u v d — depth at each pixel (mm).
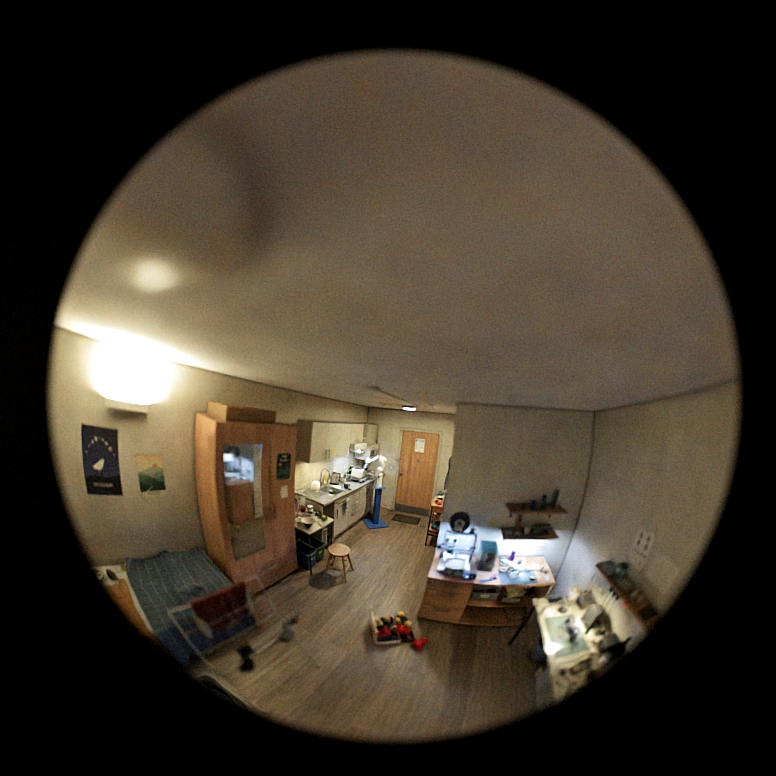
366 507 4052
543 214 140
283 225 202
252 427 1615
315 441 2938
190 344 749
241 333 634
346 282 357
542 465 1761
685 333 134
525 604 1116
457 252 251
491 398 1649
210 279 228
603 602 478
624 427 1060
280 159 98
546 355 562
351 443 3946
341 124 70
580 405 1411
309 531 2085
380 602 1676
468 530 1906
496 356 664
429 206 177
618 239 107
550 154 61
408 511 4554
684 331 133
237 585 700
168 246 103
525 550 1629
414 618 1425
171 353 934
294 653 693
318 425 2998
